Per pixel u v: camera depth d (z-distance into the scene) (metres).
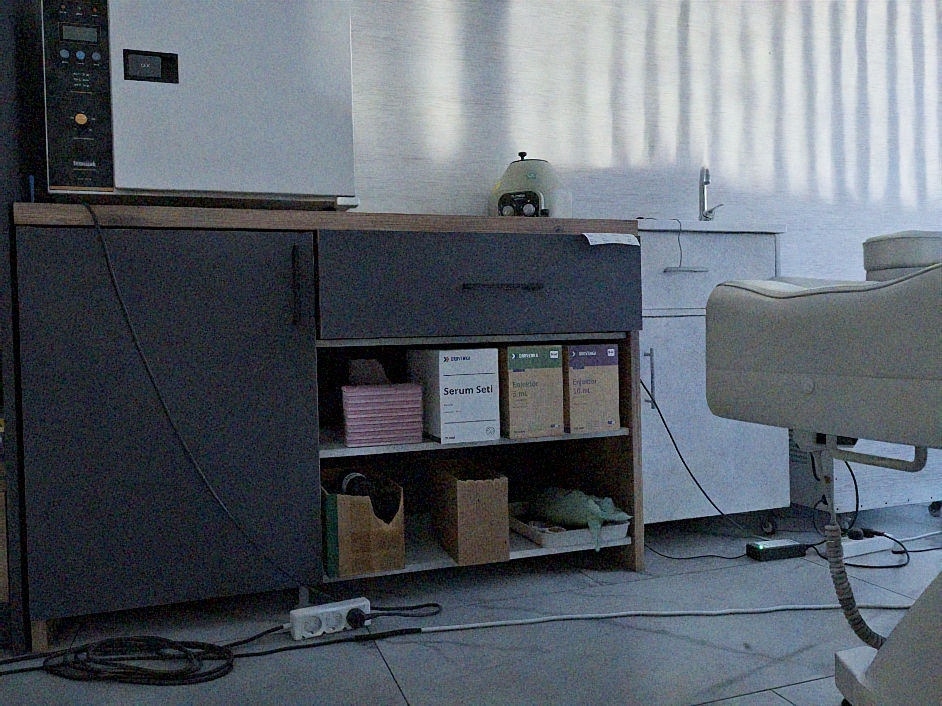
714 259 2.212
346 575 1.735
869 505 2.328
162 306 1.616
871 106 2.922
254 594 1.889
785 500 2.276
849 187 2.890
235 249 1.663
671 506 2.148
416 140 2.344
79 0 1.648
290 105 1.763
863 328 0.759
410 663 1.463
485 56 2.415
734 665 1.417
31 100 1.770
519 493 2.333
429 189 2.358
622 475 2.042
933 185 3.027
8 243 1.538
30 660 1.525
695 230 2.173
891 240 1.331
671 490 2.148
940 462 2.420
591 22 2.535
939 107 3.034
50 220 1.544
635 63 2.589
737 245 2.238
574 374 1.915
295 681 1.399
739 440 2.221
